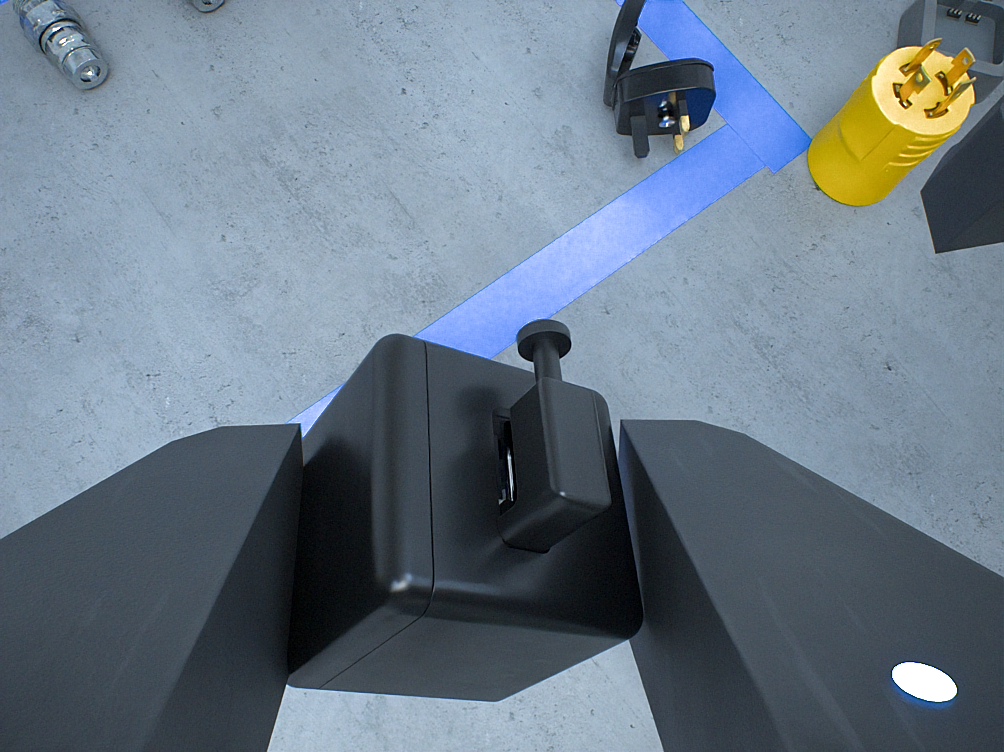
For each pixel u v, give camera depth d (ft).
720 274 1.520
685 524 0.273
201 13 1.568
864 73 1.644
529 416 0.295
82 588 0.236
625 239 1.522
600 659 1.348
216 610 0.231
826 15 1.669
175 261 1.451
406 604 0.267
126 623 0.220
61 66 1.455
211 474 0.308
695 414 1.455
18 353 1.394
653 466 0.316
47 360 1.395
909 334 1.520
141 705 0.190
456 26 1.601
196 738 0.212
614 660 1.349
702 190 1.556
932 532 1.437
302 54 1.563
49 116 1.498
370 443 0.299
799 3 1.671
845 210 1.569
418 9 1.604
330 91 1.549
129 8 1.560
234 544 0.259
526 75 1.587
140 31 1.550
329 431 0.343
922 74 1.279
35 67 1.518
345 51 1.571
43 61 1.522
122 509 0.282
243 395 1.406
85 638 0.214
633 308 1.492
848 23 1.669
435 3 1.609
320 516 0.328
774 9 1.663
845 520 0.278
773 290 1.520
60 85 1.513
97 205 1.465
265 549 0.290
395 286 1.470
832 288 1.530
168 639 0.213
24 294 1.418
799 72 1.633
